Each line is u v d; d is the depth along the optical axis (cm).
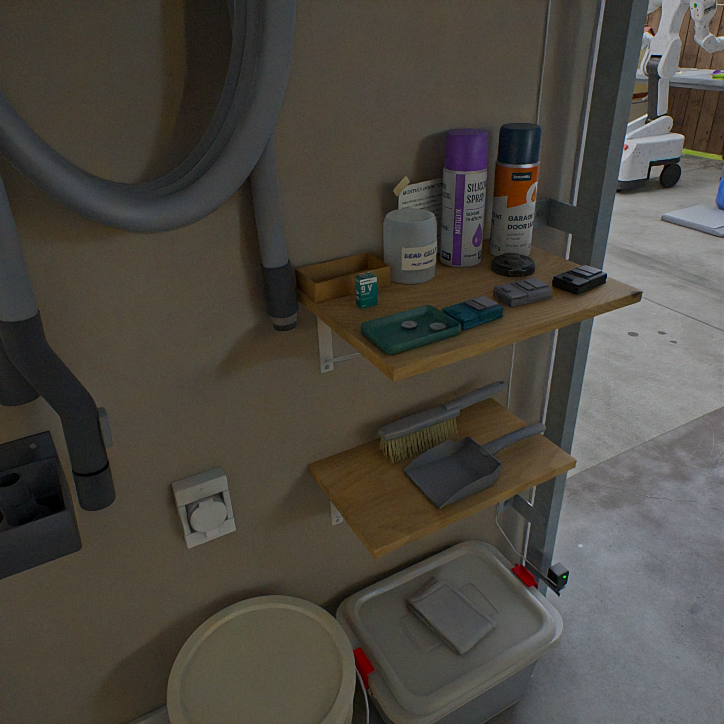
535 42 97.7
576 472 198.4
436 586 130.6
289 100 82.8
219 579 113.8
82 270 79.2
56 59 68.4
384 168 94.2
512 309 84.9
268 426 104.3
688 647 144.3
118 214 63.9
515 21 94.4
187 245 84.4
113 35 70.1
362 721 131.6
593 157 102.6
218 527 104.7
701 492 188.8
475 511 102.4
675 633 147.5
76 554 96.7
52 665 103.5
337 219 94.0
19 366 62.6
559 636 121.3
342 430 112.9
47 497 85.6
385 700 111.0
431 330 79.7
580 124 109.5
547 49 99.4
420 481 106.6
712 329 279.6
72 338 82.2
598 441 211.9
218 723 95.1
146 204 65.4
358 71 85.7
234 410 99.6
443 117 95.4
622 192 477.6
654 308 300.0
